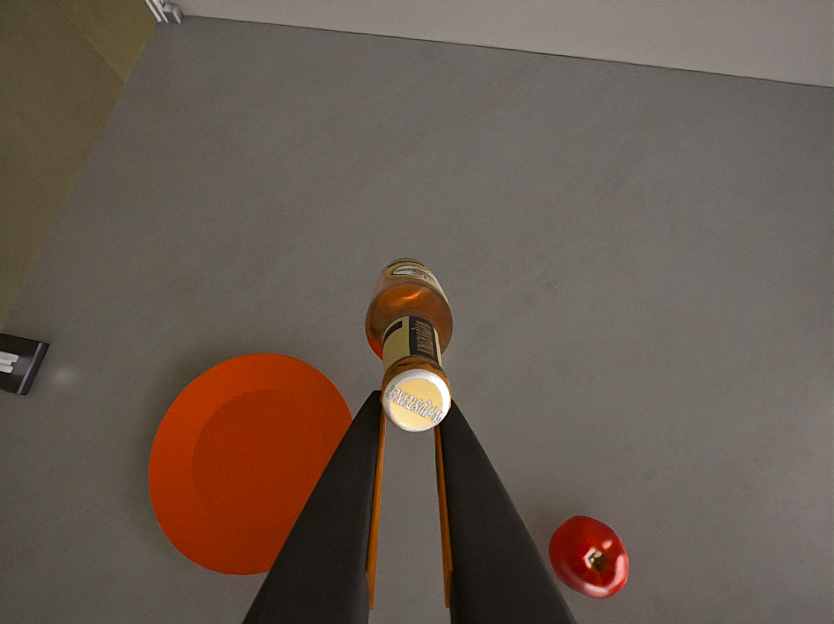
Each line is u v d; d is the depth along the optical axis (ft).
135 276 1.736
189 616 1.369
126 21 3.488
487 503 0.441
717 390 1.489
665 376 1.512
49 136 3.651
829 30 1.624
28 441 1.561
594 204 1.724
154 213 1.819
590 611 1.317
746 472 1.408
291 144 1.886
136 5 3.314
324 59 2.019
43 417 1.584
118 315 1.689
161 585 1.399
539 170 1.783
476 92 1.917
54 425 1.574
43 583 1.419
